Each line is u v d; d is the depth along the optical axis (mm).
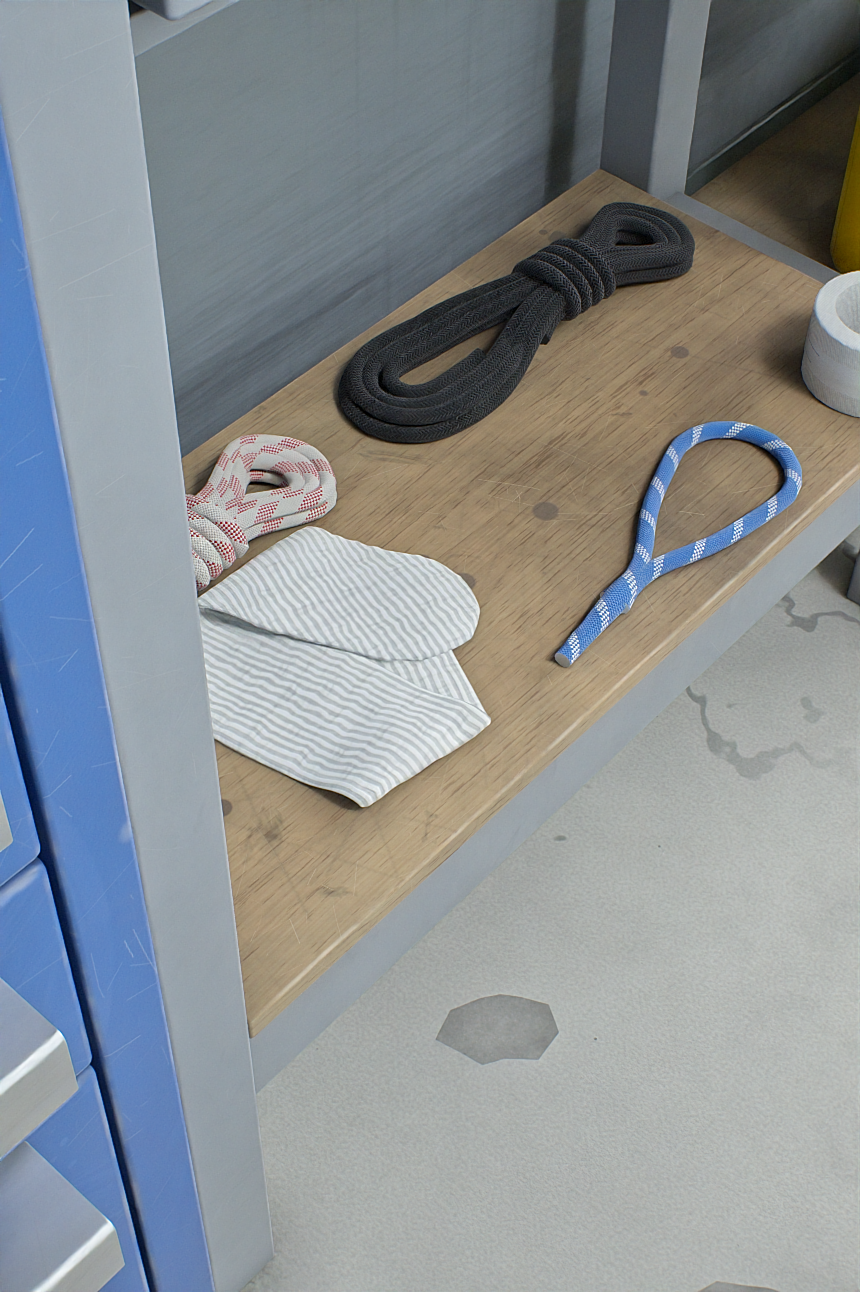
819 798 1243
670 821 1229
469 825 928
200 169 1052
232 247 1109
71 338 518
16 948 431
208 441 1099
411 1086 1104
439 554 1043
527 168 1310
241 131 1061
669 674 1058
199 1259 618
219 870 748
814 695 1300
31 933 432
